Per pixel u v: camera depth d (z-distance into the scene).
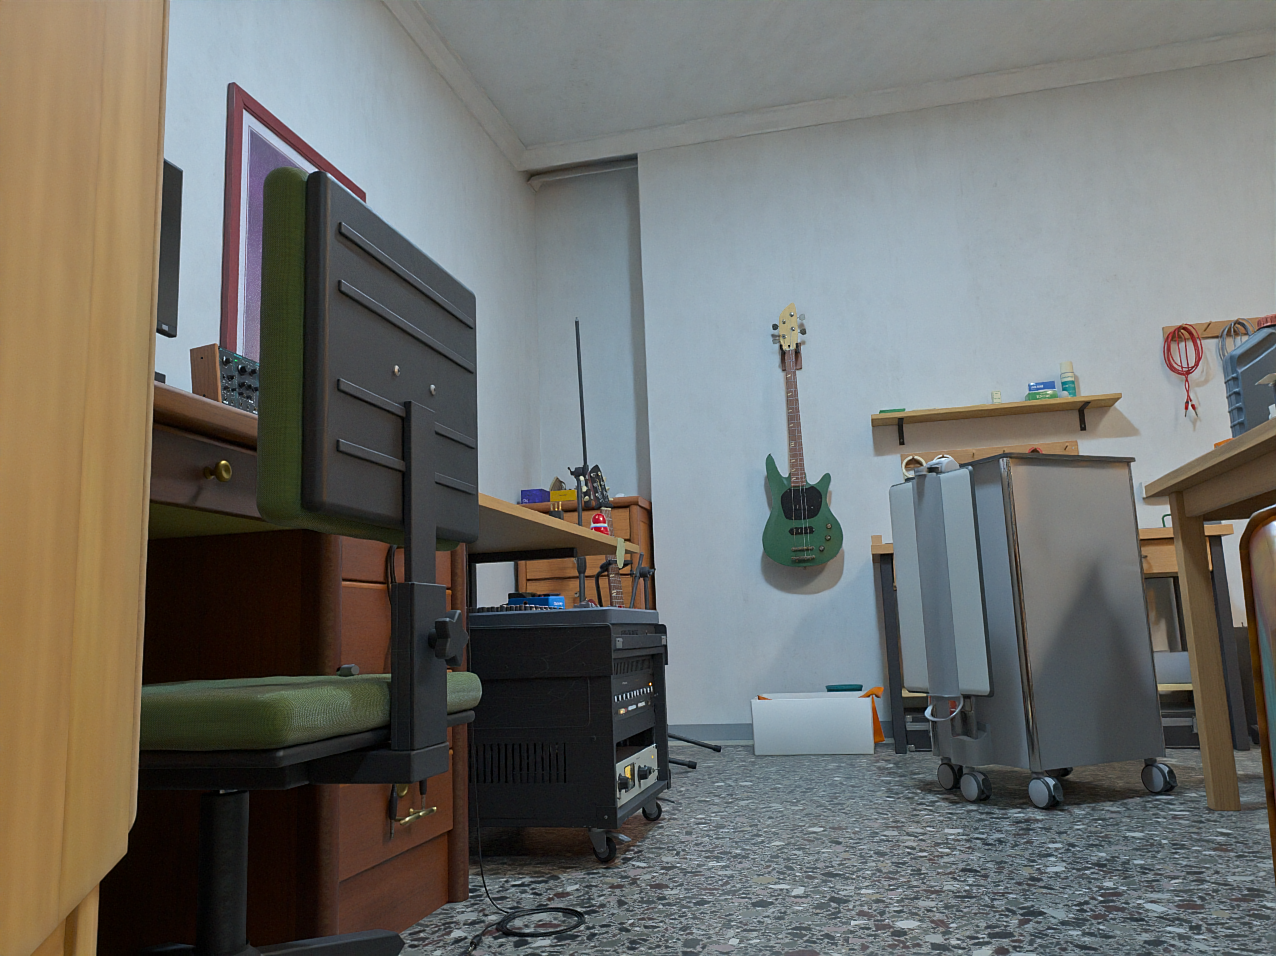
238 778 1.003
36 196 0.340
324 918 1.327
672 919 1.584
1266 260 3.947
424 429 1.101
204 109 2.477
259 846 1.365
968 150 4.297
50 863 0.369
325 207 0.954
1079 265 4.115
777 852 2.031
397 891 1.567
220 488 1.195
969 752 2.511
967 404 4.139
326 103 3.070
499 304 4.433
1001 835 2.108
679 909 1.640
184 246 2.363
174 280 1.750
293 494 0.910
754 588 4.235
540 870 1.955
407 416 1.074
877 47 4.030
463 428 1.236
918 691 2.659
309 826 1.346
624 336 4.824
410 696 1.015
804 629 4.160
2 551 0.309
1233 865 1.782
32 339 0.338
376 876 1.507
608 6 3.700
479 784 2.047
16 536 0.323
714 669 4.225
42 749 0.356
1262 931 1.409
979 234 4.232
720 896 1.710
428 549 1.088
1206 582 2.348
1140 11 3.860
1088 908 1.554
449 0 3.629
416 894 1.628
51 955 0.427
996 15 3.849
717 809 2.551
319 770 1.021
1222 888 1.636
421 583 1.048
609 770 1.987
